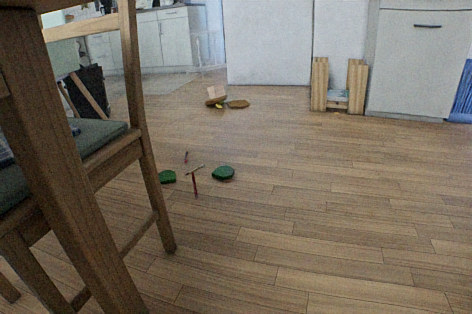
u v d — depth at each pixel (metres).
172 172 1.232
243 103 2.091
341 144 1.426
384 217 0.901
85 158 0.485
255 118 1.835
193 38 3.251
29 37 0.257
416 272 0.681
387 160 1.247
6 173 0.409
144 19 3.207
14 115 0.263
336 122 1.705
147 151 0.648
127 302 0.481
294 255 0.795
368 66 1.641
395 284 0.658
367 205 0.969
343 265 0.741
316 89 1.835
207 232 0.908
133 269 0.771
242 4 2.286
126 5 0.503
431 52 1.402
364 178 1.128
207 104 2.101
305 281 0.707
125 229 0.933
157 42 3.317
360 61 1.886
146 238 0.891
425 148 1.329
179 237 0.892
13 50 0.243
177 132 1.700
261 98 2.243
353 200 1.003
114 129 0.554
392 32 1.428
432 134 1.480
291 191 1.087
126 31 0.526
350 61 1.911
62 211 0.331
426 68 1.454
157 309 0.651
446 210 0.892
